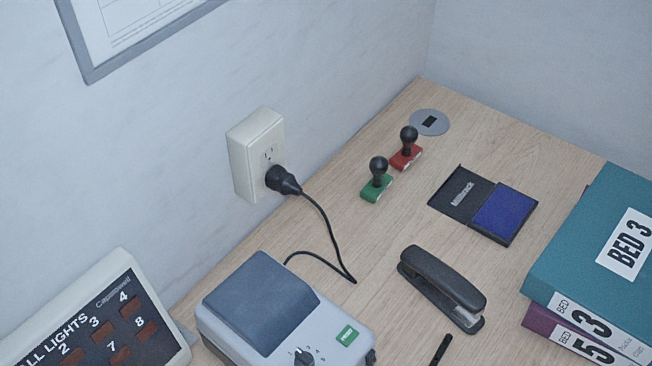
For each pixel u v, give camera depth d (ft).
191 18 2.020
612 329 2.393
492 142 3.519
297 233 3.065
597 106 3.415
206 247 2.838
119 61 1.855
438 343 2.658
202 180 2.555
